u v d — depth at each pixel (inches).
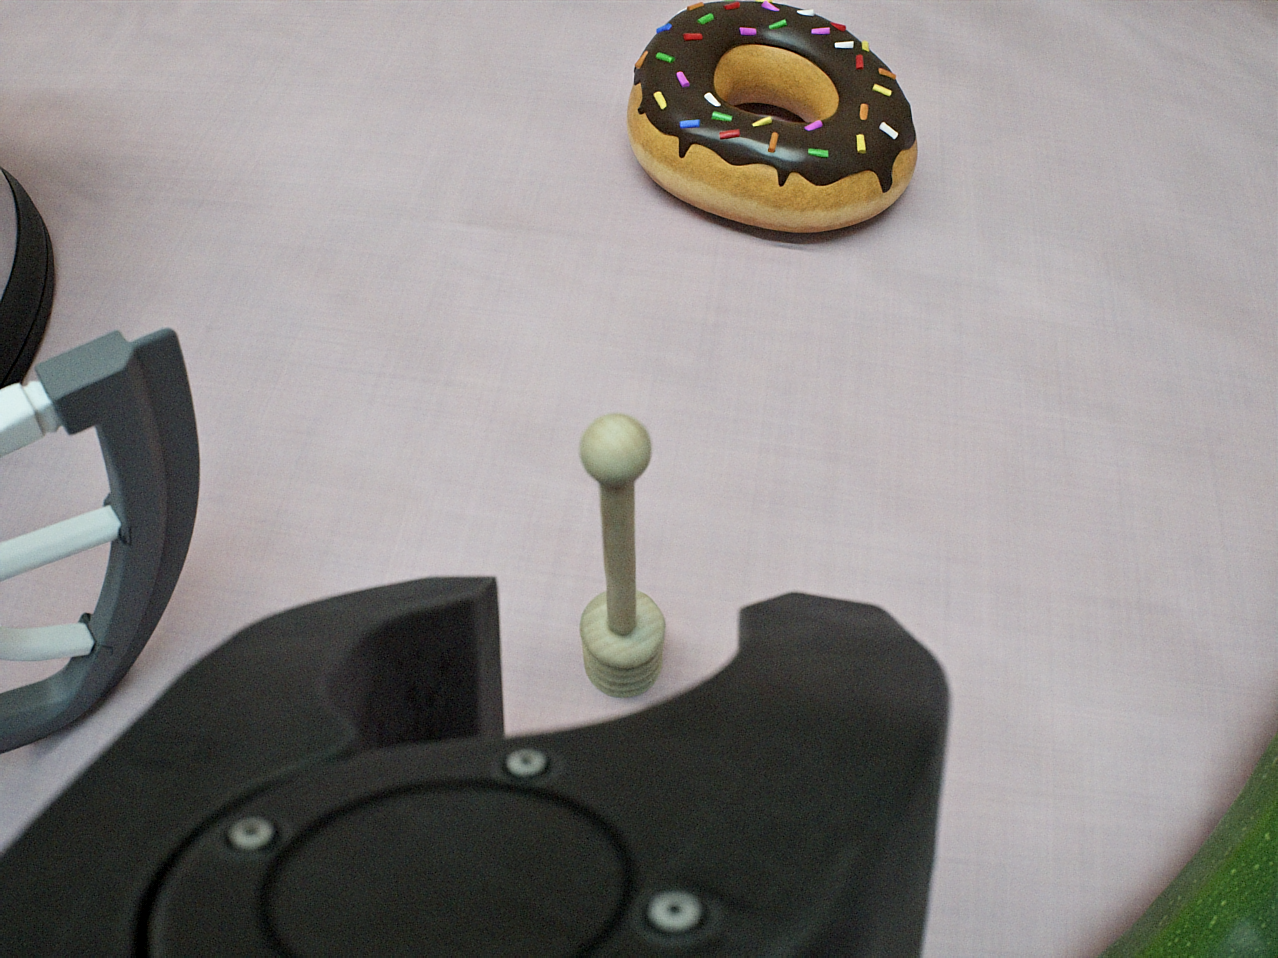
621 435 6.42
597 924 2.56
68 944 2.35
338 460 11.39
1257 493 11.31
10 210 11.93
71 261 12.99
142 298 12.64
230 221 13.34
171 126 14.41
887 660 4.40
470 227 13.27
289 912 2.56
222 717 3.66
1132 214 13.65
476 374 12.02
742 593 10.61
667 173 12.79
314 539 10.87
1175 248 13.33
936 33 15.70
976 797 9.51
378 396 11.85
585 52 15.25
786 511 11.12
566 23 15.65
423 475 11.30
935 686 4.09
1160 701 10.00
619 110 14.52
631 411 11.77
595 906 2.63
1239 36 16.14
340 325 12.40
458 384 11.95
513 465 11.38
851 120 12.38
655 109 12.60
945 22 15.88
